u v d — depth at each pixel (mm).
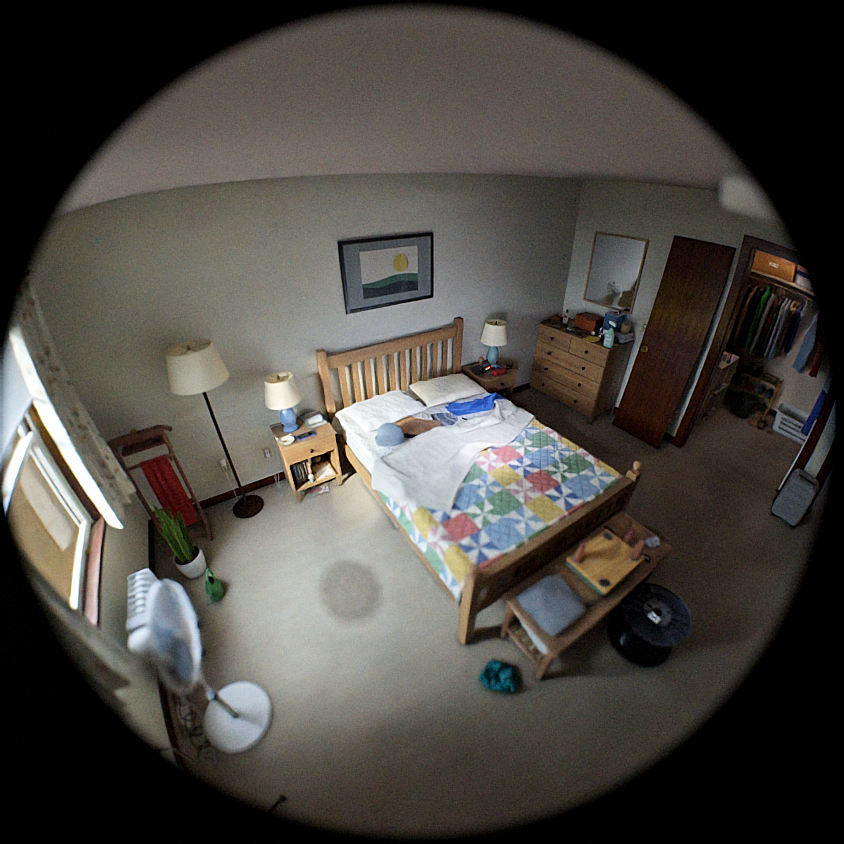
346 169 1990
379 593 2431
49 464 1631
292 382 2758
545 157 1356
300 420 3120
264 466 3251
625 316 3752
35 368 1440
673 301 3184
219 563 2630
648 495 3103
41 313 1845
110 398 2326
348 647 2127
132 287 2114
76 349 2078
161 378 2462
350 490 3270
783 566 2343
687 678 1829
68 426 1646
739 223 2535
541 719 1756
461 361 3933
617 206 3409
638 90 345
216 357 2359
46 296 1841
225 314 2506
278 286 2612
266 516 3027
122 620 1754
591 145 911
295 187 2352
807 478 2444
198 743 1624
